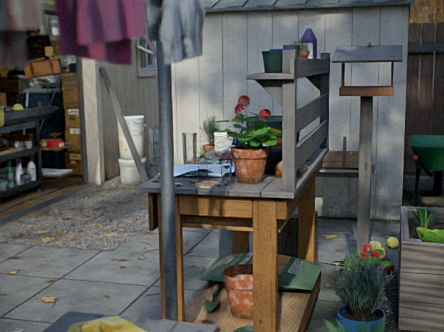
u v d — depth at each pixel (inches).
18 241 188.85
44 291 147.24
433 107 278.86
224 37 211.61
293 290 123.38
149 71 327.15
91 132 273.15
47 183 280.55
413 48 275.30
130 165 272.98
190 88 217.85
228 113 215.83
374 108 202.75
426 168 221.71
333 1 197.43
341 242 182.98
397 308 134.22
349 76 203.07
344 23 200.62
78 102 272.63
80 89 273.18
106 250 178.72
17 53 35.92
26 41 359.10
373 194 207.61
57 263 167.83
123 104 298.88
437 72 275.90
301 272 123.67
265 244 91.98
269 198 90.60
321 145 132.64
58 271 161.34
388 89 137.49
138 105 316.38
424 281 120.34
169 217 75.32
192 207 93.99
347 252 173.40
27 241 188.85
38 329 126.19
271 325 93.94
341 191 210.23
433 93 277.84
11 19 33.65
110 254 174.92
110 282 152.82
